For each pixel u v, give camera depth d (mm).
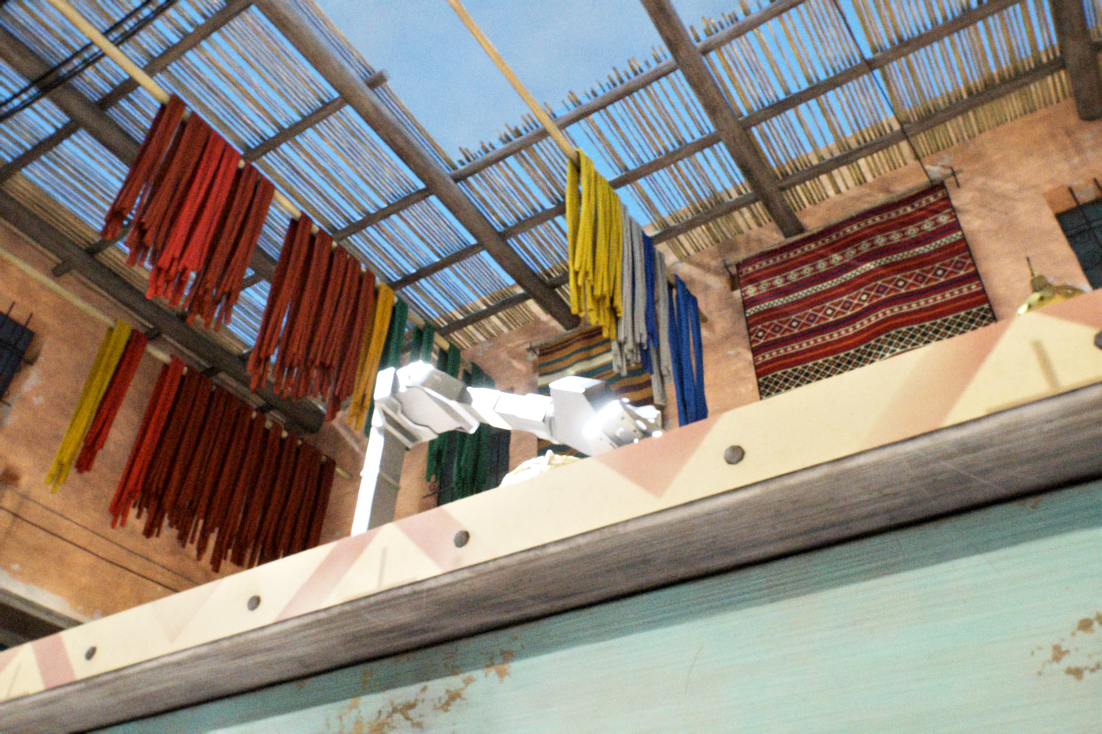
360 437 5872
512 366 5429
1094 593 305
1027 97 4300
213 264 3512
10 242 5078
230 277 3567
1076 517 321
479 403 1002
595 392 911
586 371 4938
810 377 4110
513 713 403
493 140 4801
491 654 427
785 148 4550
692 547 378
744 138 4277
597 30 4299
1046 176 4121
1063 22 3794
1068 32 3821
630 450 384
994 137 4400
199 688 514
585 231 3615
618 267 3794
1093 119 4153
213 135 3760
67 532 4790
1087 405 299
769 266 4629
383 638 455
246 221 3840
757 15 3952
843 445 330
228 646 467
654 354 4004
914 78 4243
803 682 341
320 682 478
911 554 346
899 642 330
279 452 5276
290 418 6048
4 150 4668
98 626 531
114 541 5016
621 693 379
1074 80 4020
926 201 4321
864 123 4432
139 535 5160
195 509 4624
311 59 3958
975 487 338
